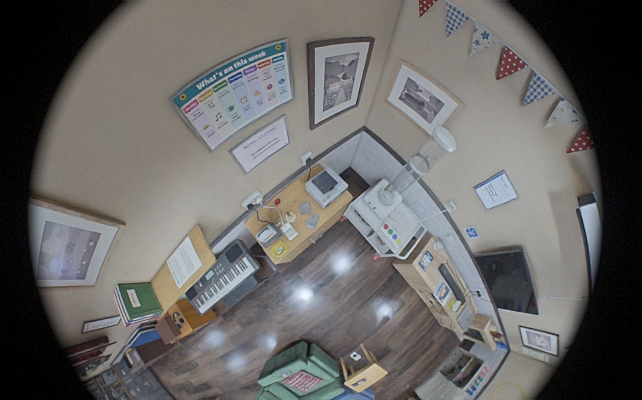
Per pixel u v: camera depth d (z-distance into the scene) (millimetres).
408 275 1688
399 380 1450
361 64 625
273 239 1150
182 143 413
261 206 1321
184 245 775
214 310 1818
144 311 483
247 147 698
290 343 1735
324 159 1461
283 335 1768
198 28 136
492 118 387
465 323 1126
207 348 1609
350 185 2299
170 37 108
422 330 1717
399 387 1393
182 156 453
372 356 1522
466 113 522
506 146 395
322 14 266
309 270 2011
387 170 1616
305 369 1239
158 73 162
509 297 596
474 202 842
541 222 302
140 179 338
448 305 1268
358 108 1068
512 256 533
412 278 1635
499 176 531
